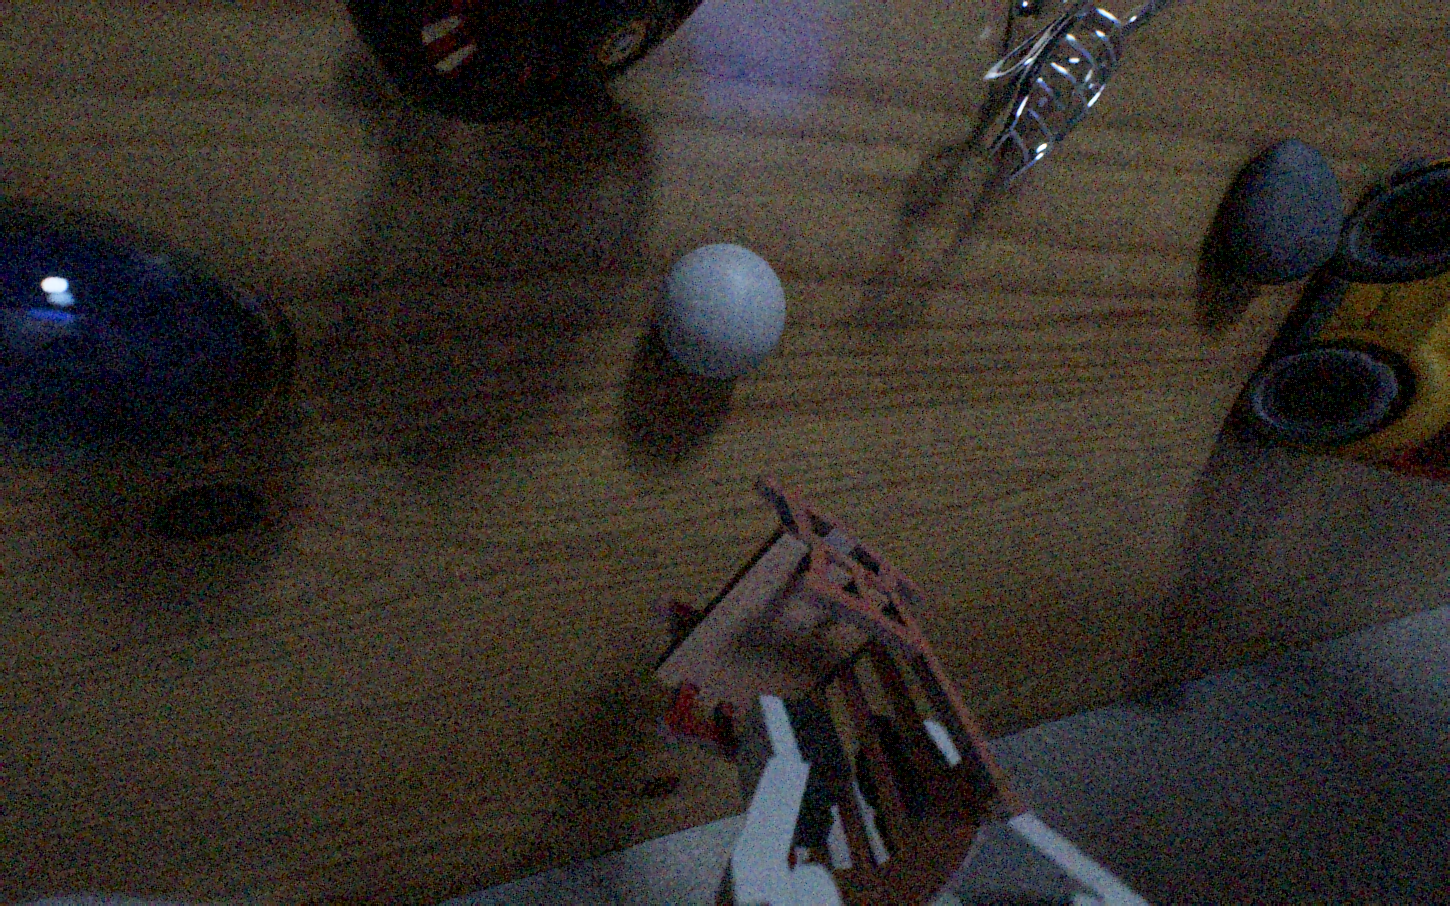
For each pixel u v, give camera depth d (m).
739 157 0.147
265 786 0.181
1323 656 0.358
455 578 0.171
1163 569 0.279
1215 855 0.237
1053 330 0.199
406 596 0.169
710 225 0.151
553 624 0.188
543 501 0.169
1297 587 0.327
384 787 0.194
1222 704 0.321
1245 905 0.217
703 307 0.121
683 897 0.227
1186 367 0.226
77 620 0.145
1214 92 0.180
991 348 0.195
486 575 0.173
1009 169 0.134
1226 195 0.198
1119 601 0.279
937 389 0.195
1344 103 0.196
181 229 0.120
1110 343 0.210
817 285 0.167
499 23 0.094
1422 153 0.217
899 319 0.180
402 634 0.173
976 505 0.223
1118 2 0.159
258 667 0.164
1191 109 0.180
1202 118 0.182
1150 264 0.200
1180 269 0.205
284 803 0.185
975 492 0.220
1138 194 0.187
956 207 0.170
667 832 0.249
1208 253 0.206
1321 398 0.216
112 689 0.154
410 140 0.125
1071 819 0.255
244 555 0.150
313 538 0.154
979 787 0.062
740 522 0.193
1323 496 0.295
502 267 0.141
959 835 0.063
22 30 0.103
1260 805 0.258
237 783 0.177
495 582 0.175
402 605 0.169
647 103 0.136
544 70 0.117
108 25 0.105
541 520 0.171
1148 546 0.268
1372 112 0.202
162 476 0.138
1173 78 0.174
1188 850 0.239
